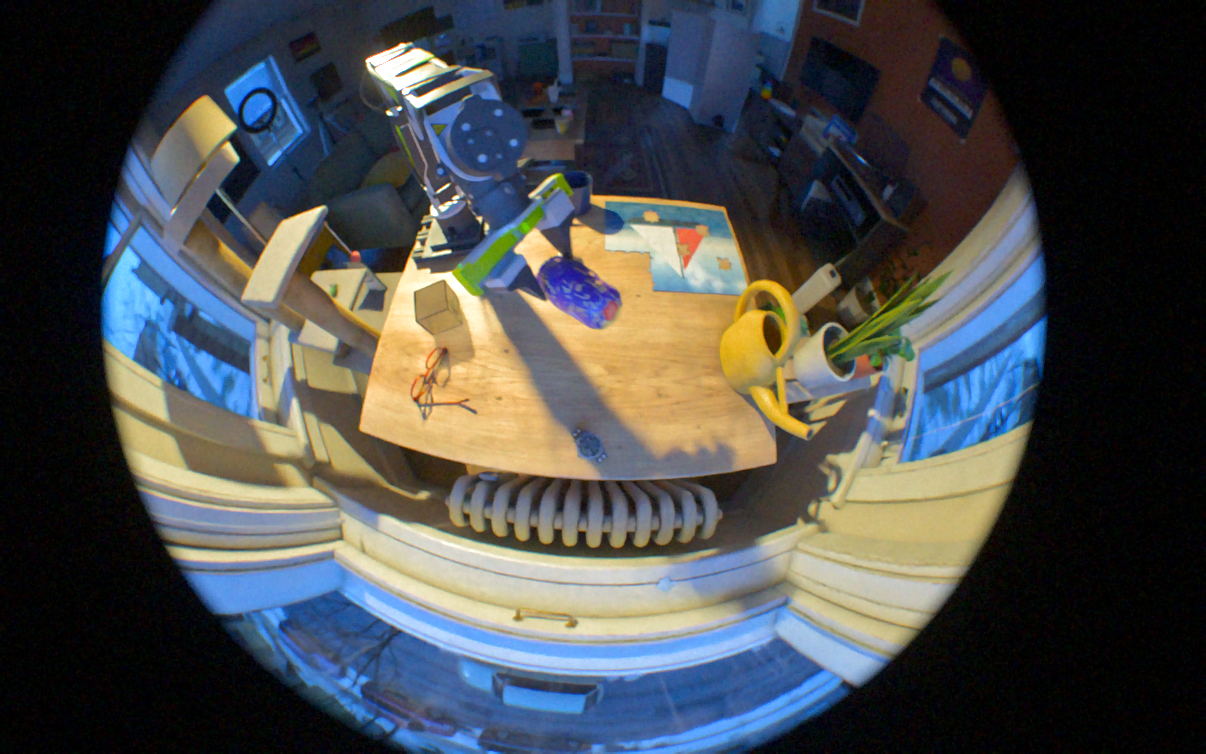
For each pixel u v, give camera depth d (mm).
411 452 1078
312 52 1466
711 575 353
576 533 529
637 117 2446
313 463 487
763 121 1816
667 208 708
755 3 1411
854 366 410
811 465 635
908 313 225
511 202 256
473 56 3049
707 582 345
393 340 559
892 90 486
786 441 905
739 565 353
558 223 312
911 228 737
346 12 1531
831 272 975
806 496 534
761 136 1935
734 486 944
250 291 336
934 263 572
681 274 604
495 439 459
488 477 647
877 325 305
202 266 318
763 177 1957
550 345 542
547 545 594
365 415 474
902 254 852
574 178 673
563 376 512
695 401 474
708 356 513
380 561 365
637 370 510
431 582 358
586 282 289
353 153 1288
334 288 674
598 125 2338
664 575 371
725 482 960
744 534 537
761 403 392
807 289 1116
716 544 518
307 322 645
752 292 449
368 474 746
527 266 286
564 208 318
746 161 2072
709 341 528
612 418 470
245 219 443
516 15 2650
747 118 2096
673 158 2041
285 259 362
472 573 383
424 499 796
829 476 491
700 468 413
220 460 165
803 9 830
